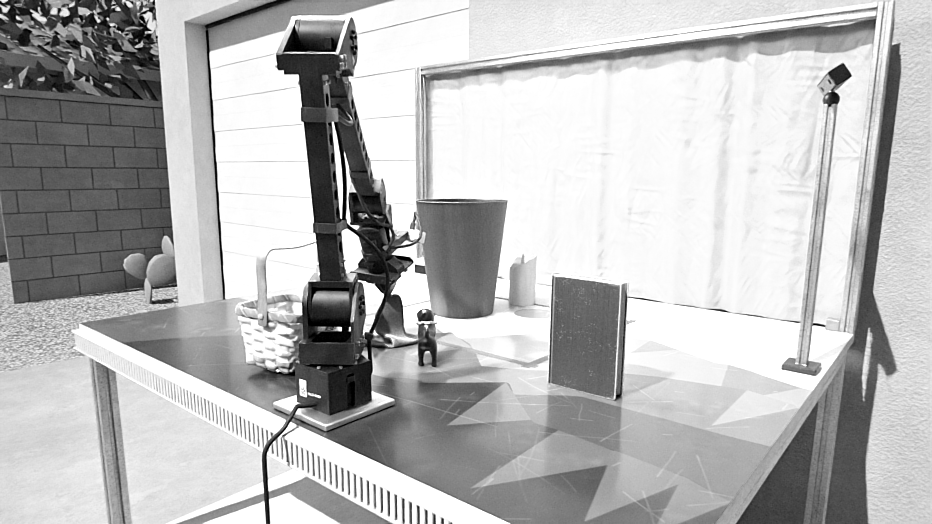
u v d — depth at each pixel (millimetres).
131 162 5912
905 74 1375
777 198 1516
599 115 1791
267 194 3607
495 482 720
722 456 792
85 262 5722
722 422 901
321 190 853
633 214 1776
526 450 804
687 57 1609
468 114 2109
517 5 2065
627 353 1243
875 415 1503
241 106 3687
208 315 1529
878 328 1475
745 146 1546
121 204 5893
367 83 2867
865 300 1486
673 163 1669
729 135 1581
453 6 2443
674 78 1640
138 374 1161
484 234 1488
